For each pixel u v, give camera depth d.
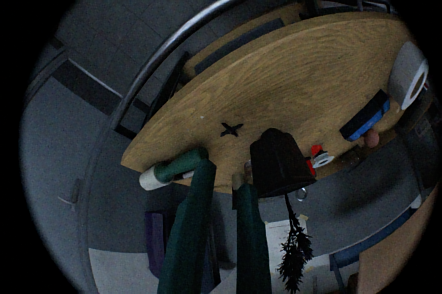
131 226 0.550
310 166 0.309
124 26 0.390
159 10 0.402
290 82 0.122
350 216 0.322
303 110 0.163
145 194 0.764
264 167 0.177
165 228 0.481
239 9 0.497
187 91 0.131
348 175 0.404
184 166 0.187
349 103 0.150
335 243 0.304
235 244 0.553
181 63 0.591
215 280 0.378
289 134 0.207
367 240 0.204
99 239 0.305
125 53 0.571
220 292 0.293
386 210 0.201
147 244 0.467
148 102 1.031
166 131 0.169
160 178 0.217
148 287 0.336
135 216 0.614
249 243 0.064
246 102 0.144
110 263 0.263
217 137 0.197
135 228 0.567
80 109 0.479
